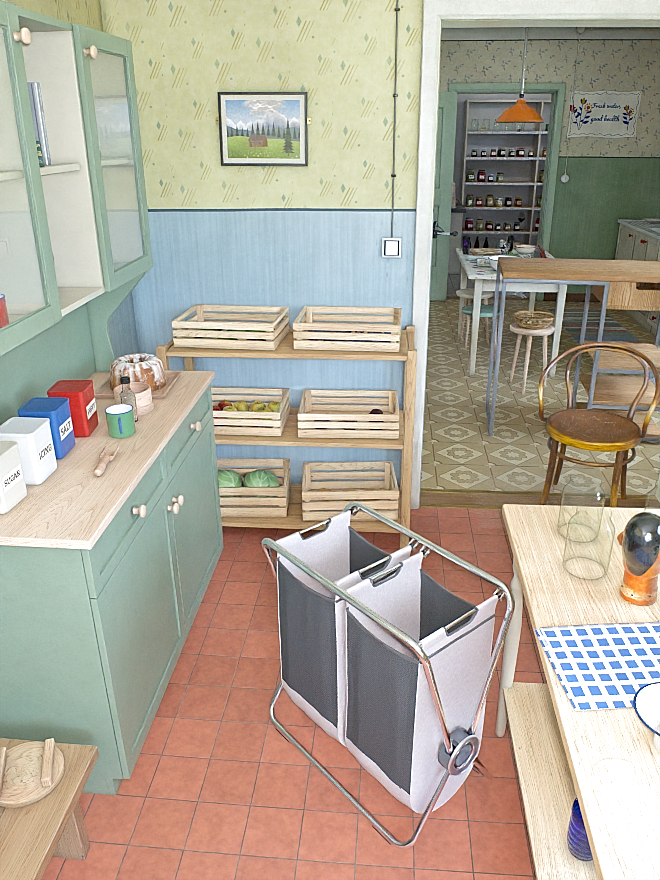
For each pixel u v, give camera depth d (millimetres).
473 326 5170
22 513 1730
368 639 1732
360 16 2658
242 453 3452
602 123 6804
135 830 1877
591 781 1096
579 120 6814
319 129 2833
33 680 1825
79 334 2579
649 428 4199
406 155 2844
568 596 1537
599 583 1579
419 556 1910
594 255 7316
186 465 2437
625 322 6720
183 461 2402
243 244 3046
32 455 1830
